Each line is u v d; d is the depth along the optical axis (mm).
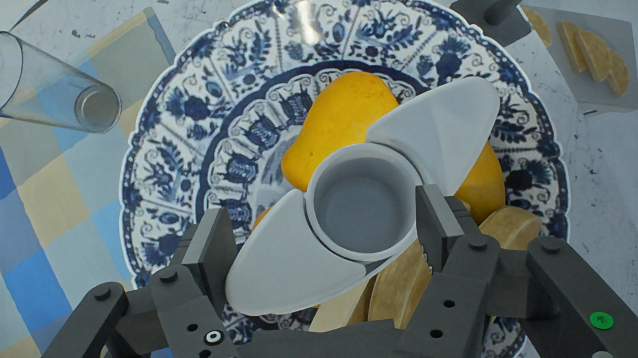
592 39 958
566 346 87
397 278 273
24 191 404
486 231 291
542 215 327
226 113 364
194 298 104
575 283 90
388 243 209
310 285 144
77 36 406
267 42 346
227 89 355
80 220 401
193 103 346
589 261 384
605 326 76
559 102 388
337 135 322
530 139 329
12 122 406
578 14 1017
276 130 381
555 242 103
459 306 84
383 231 212
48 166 404
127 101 402
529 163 333
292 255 147
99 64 404
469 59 334
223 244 145
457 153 152
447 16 321
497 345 322
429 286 91
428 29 333
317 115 329
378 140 167
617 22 1012
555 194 320
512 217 298
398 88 370
